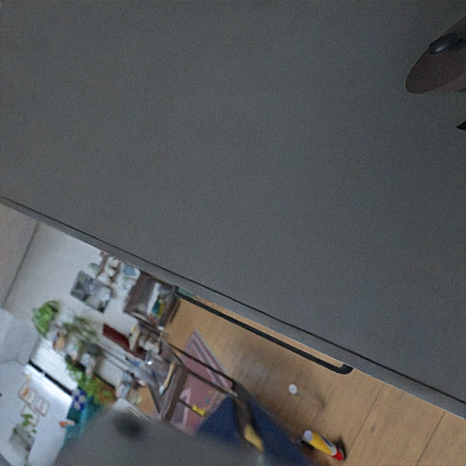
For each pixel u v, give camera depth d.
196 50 0.434
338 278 0.327
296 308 0.340
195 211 0.403
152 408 3.364
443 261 0.293
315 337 0.330
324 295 0.330
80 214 0.481
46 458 5.006
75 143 0.505
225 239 0.382
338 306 0.324
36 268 5.410
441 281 0.292
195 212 0.403
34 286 5.375
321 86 0.359
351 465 1.131
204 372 2.544
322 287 0.332
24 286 5.471
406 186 0.313
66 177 0.503
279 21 0.390
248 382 1.929
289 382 1.598
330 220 0.337
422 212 0.305
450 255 0.292
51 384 7.129
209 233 0.392
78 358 4.808
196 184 0.408
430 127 0.311
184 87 0.434
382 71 0.335
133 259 0.434
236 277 0.371
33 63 0.573
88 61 0.517
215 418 0.090
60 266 5.194
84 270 4.979
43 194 0.520
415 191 0.309
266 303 0.353
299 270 0.343
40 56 0.568
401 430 1.026
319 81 0.361
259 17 0.402
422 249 0.301
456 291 0.287
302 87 0.368
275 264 0.355
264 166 0.374
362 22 0.350
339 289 0.325
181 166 0.420
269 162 0.372
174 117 0.435
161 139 0.439
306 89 0.366
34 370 7.413
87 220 0.474
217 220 0.390
